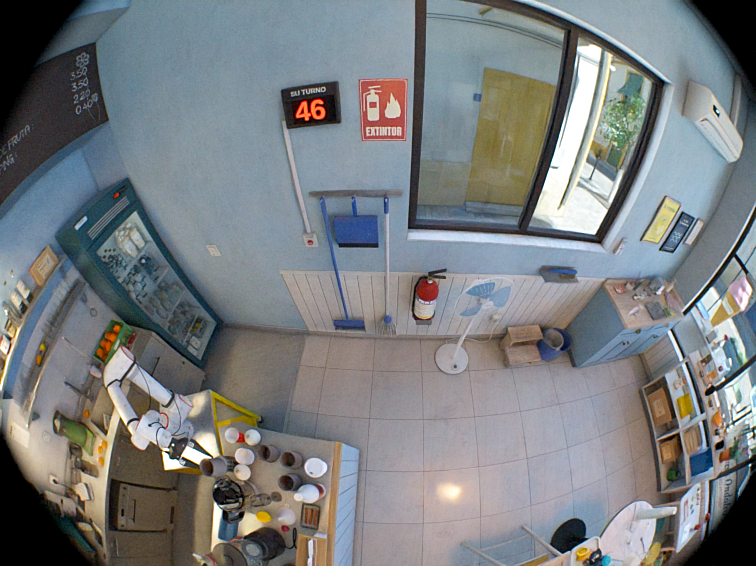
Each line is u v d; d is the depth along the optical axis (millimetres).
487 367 2113
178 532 768
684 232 1086
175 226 1374
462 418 1795
